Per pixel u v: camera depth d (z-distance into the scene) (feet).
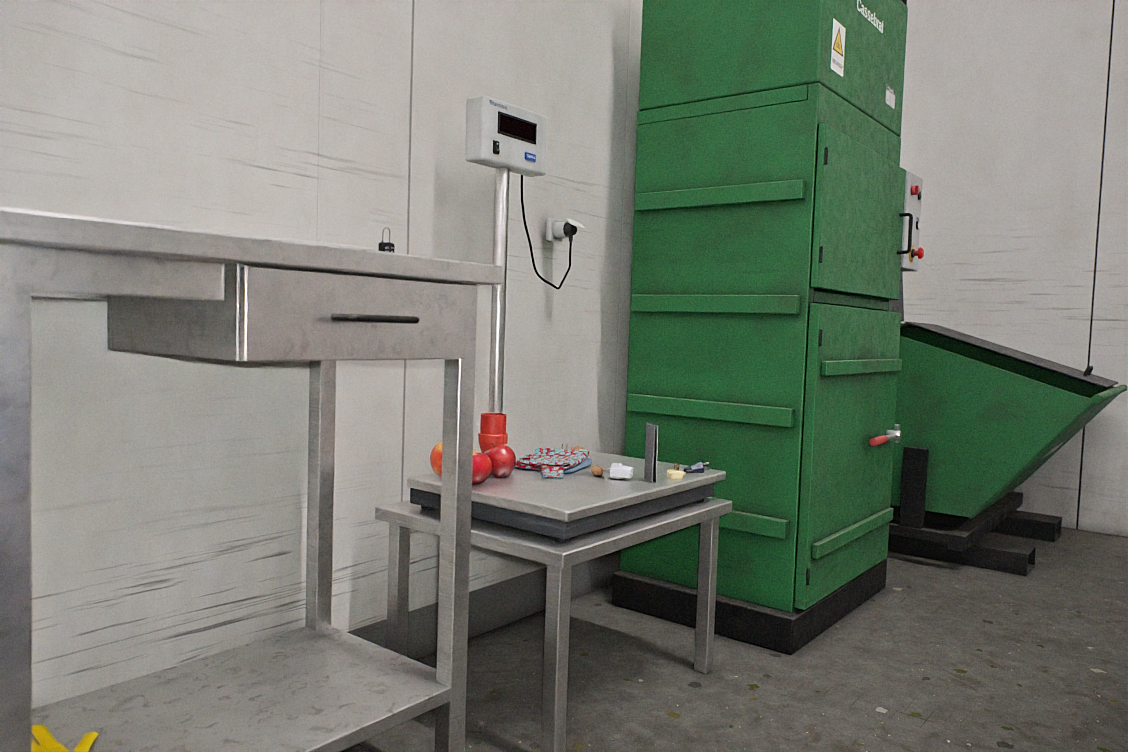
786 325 7.226
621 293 8.808
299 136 5.647
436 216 6.673
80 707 4.408
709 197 7.571
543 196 7.704
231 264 3.636
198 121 5.089
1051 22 12.470
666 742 5.564
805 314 7.117
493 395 6.749
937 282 13.555
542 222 7.715
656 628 7.687
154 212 4.914
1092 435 12.267
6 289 2.915
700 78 7.692
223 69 5.194
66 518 4.637
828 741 5.654
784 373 7.248
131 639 4.958
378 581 6.428
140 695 4.570
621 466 6.109
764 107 7.306
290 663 5.061
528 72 7.434
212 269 3.534
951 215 13.400
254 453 5.528
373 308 4.114
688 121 7.781
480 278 4.640
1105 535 12.074
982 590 9.203
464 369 4.724
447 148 6.722
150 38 4.834
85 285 3.142
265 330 3.654
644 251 8.117
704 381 7.739
